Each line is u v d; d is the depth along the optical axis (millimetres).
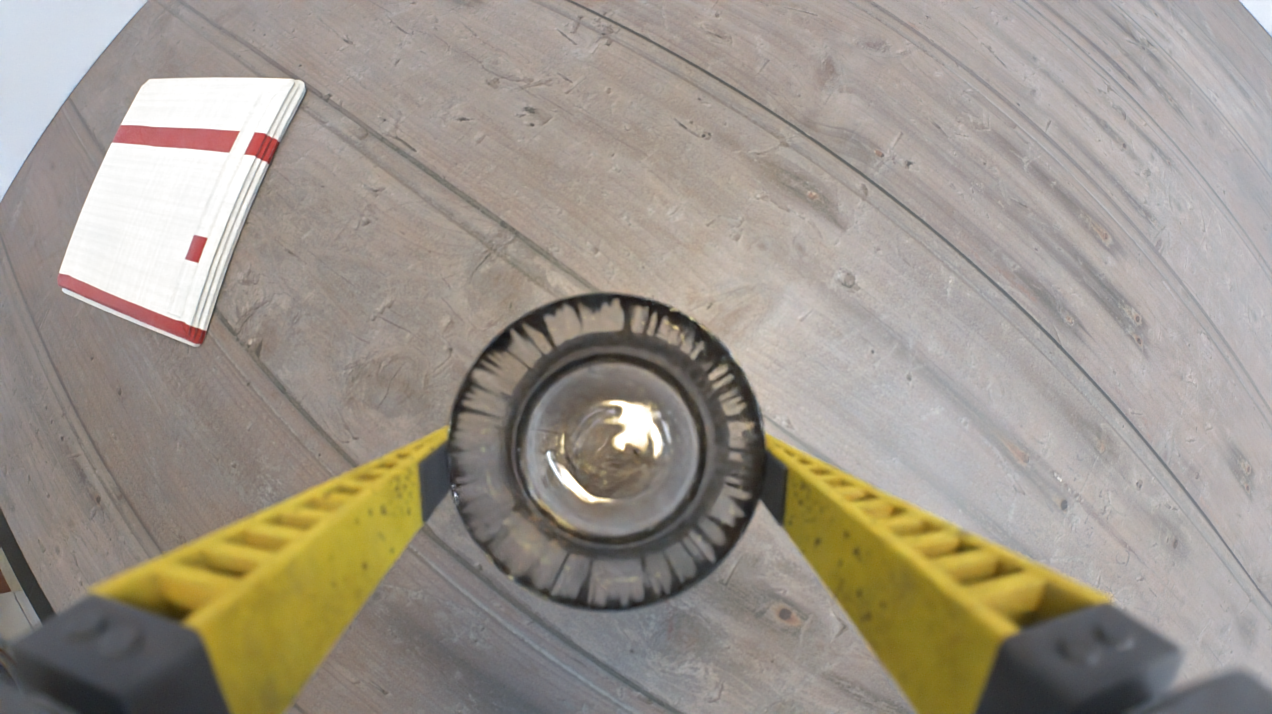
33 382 221
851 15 265
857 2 268
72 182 248
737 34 260
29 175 252
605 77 253
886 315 232
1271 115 281
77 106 262
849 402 224
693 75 254
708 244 237
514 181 242
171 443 217
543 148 245
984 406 224
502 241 236
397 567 210
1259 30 312
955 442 221
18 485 207
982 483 217
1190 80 277
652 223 238
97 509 208
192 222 227
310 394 223
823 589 210
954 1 273
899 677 57
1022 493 216
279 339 228
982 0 275
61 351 225
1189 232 247
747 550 213
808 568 211
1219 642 192
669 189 241
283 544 61
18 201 247
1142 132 261
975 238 240
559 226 238
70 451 214
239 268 234
